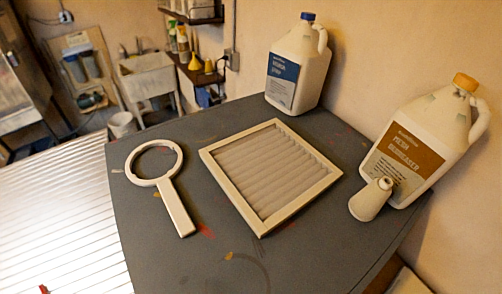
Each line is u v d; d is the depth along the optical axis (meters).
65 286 0.559
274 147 0.506
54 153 1.014
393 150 0.355
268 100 0.657
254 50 0.898
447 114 0.267
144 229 0.341
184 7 0.979
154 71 1.891
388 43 0.417
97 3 1.551
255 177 0.427
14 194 0.783
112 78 2.109
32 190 0.815
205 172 0.447
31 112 1.261
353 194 0.422
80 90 1.926
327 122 0.610
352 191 0.428
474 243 0.364
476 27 0.252
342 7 0.474
